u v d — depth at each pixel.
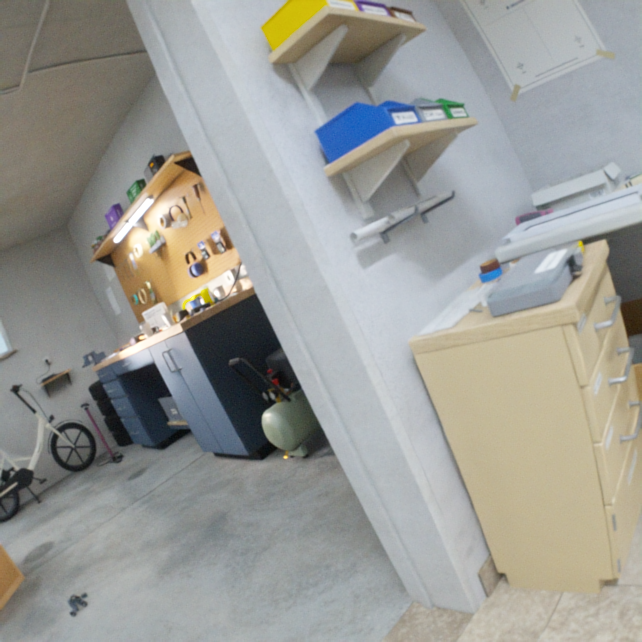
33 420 4.326
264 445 2.661
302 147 0.851
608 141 1.330
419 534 0.953
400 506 0.954
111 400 4.093
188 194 3.009
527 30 1.326
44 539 2.726
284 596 1.348
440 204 1.018
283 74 0.857
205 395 2.621
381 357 0.881
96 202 4.119
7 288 4.359
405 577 1.067
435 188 1.130
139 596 1.634
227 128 0.823
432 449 0.933
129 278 4.167
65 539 2.588
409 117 0.782
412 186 1.062
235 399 2.598
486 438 0.856
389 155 0.828
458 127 0.903
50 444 4.102
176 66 0.841
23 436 4.211
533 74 1.399
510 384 0.774
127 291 4.316
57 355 4.649
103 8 1.770
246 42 0.809
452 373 0.851
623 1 1.035
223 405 2.544
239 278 3.049
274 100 0.827
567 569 0.833
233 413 2.573
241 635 1.216
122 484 3.316
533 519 0.850
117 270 4.294
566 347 0.675
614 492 0.724
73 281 4.910
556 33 1.262
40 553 2.483
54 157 3.124
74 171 3.626
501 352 0.762
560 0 1.184
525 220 1.273
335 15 0.708
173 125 2.857
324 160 0.883
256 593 1.418
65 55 1.978
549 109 1.426
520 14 1.309
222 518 2.103
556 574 0.860
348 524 1.627
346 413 0.939
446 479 0.949
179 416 3.698
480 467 0.895
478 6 1.392
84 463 4.290
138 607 1.550
